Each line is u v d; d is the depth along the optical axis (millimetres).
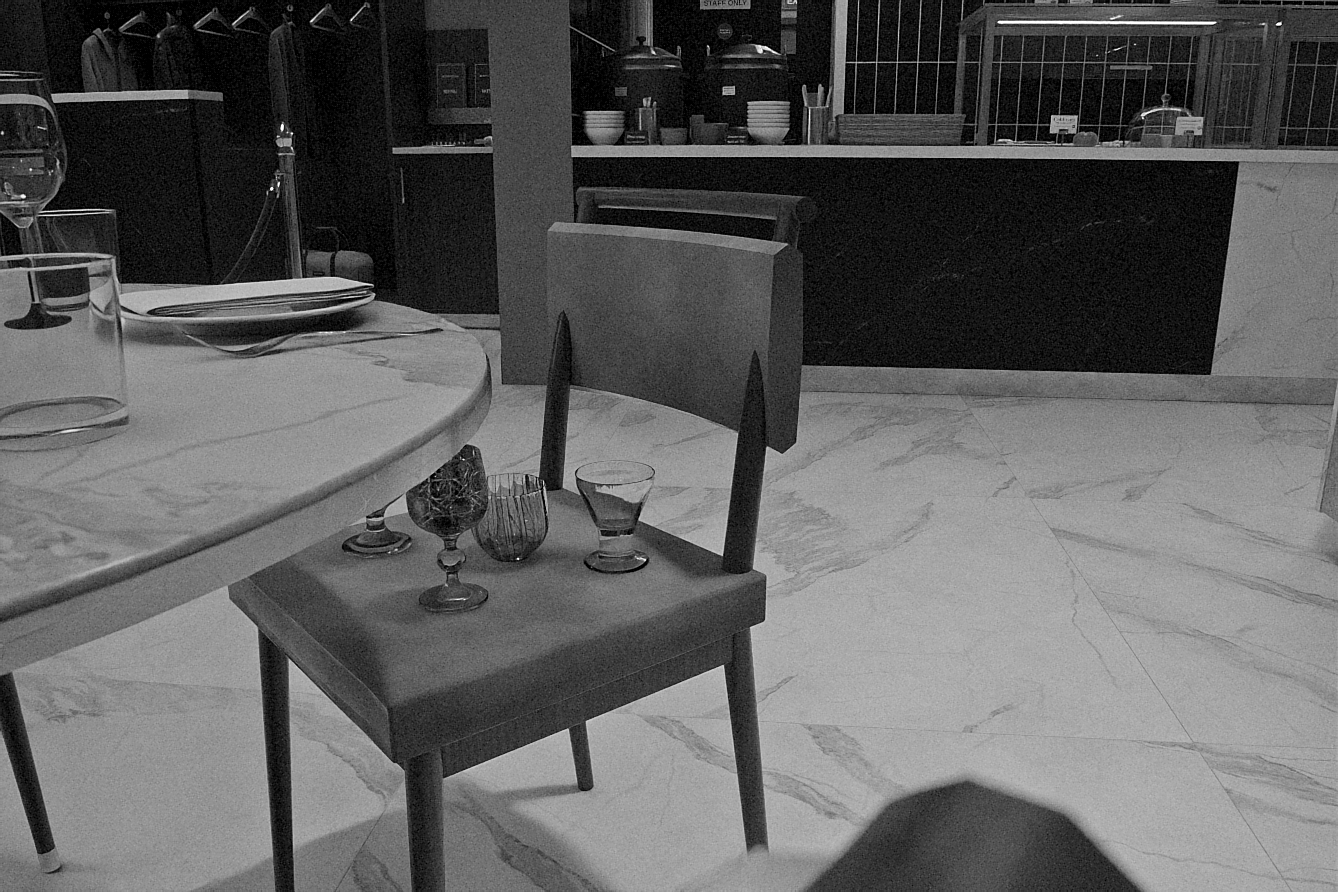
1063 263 3732
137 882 1309
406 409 601
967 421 3535
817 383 3961
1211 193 3607
